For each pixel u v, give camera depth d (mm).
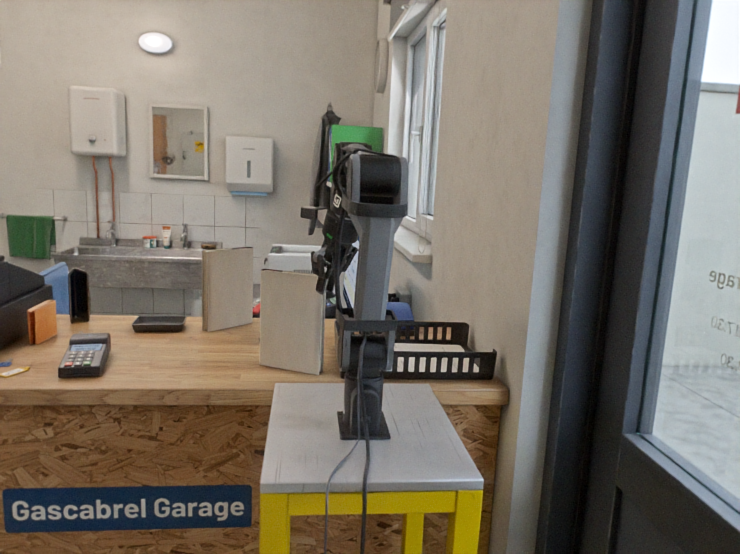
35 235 3649
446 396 1212
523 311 1167
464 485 804
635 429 1038
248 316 1639
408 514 1174
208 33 3624
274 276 1259
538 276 1125
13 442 1168
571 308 1094
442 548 1320
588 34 1053
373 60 3763
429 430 954
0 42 3503
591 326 1105
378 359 923
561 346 1128
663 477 916
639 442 1003
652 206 967
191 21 3601
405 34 2974
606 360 1095
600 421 1111
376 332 1574
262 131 3764
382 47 3191
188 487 1226
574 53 1057
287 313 1261
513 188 1241
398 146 3127
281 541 789
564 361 1114
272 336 1283
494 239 1354
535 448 1190
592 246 1076
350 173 846
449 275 1756
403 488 795
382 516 1289
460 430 1273
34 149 3630
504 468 1250
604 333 1097
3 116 3577
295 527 1270
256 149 3652
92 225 3749
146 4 3556
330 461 837
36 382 1143
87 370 1178
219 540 1256
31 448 1174
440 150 1915
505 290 1273
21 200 3674
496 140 1359
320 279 1206
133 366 1257
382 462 841
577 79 1066
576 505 1163
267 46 3676
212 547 1257
